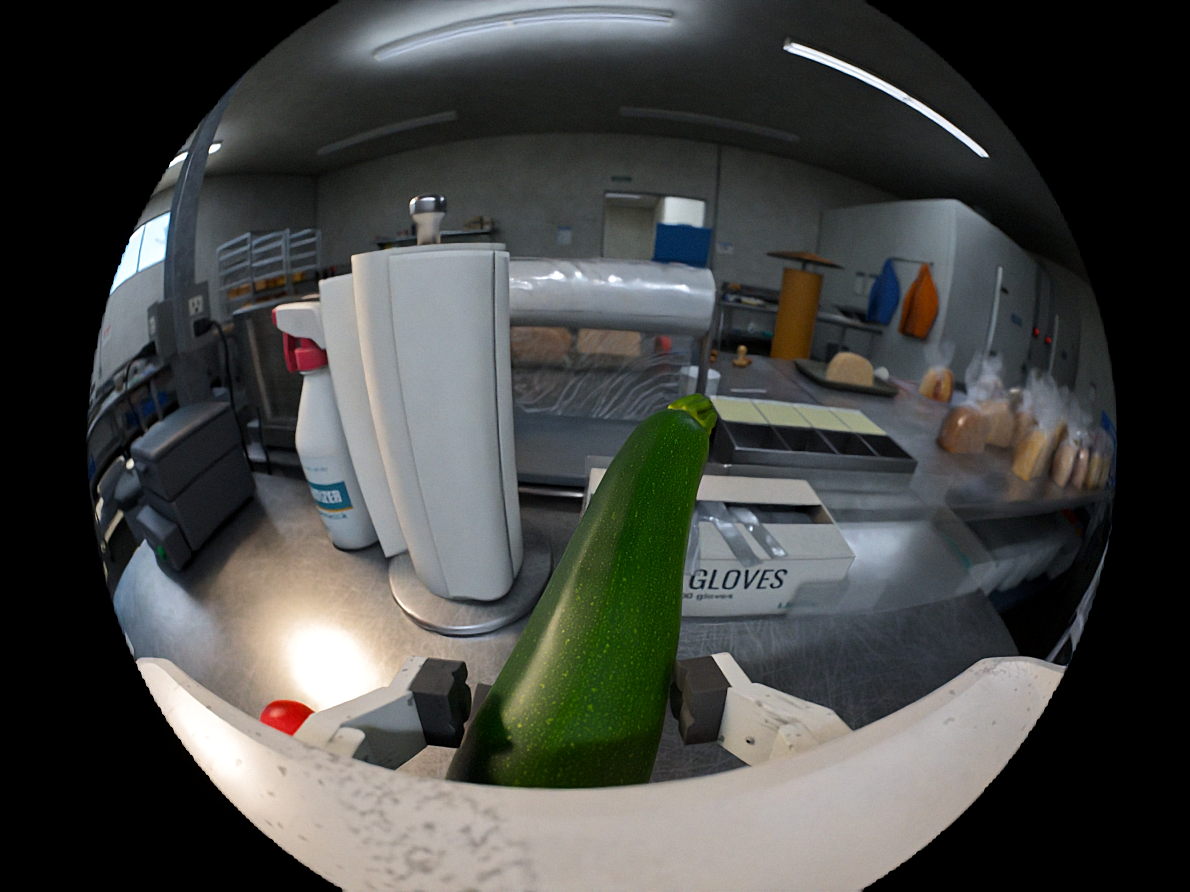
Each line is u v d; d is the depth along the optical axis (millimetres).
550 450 543
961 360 2828
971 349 2754
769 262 5430
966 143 1611
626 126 4344
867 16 618
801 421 587
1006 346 2578
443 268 190
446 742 67
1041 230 1895
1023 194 1532
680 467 134
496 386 256
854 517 489
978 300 2501
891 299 3430
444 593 304
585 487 503
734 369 1085
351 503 336
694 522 320
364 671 238
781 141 3946
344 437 314
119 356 1547
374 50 1530
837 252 4639
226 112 979
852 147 3330
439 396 221
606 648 85
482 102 3312
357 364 285
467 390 228
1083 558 784
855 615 308
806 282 1670
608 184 5042
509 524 308
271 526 367
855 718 211
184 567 258
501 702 77
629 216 12772
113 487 913
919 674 231
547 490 493
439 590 303
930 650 251
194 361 398
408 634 280
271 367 479
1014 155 935
